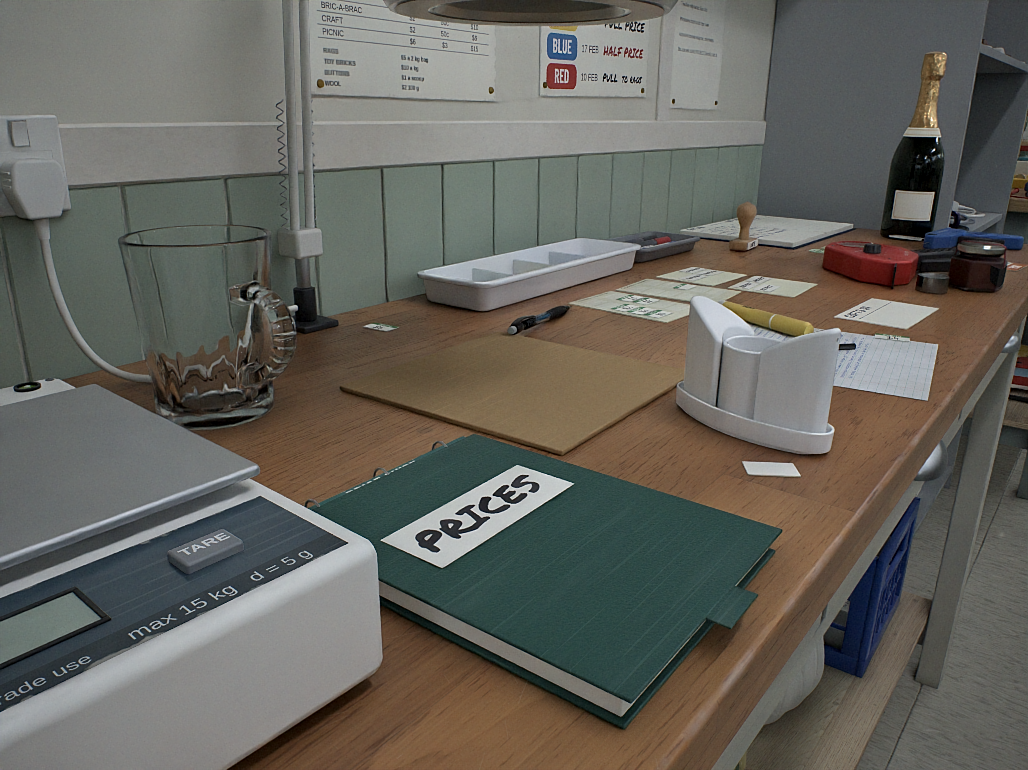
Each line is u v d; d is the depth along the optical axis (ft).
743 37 5.102
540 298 3.101
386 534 1.268
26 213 1.927
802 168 5.552
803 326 2.540
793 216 5.675
